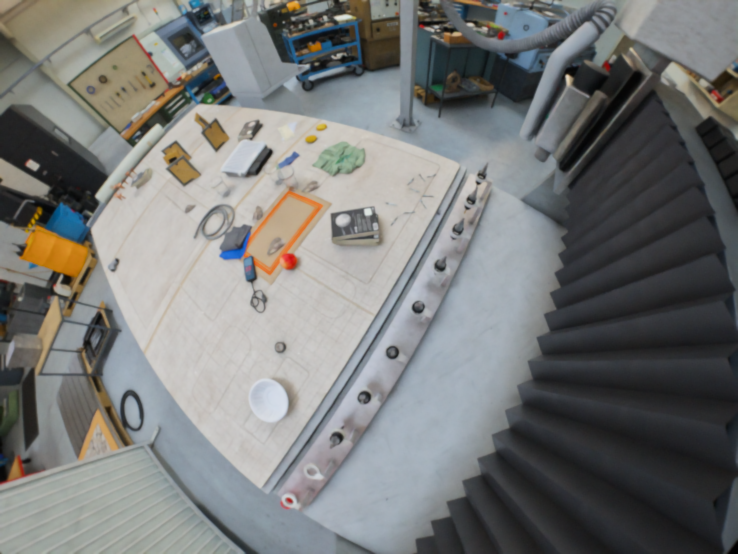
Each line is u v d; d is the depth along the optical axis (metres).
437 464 0.726
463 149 2.221
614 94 0.344
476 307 0.944
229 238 1.089
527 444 0.347
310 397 0.821
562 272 0.552
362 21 2.248
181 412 1.519
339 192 1.146
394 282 0.955
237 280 1.031
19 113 1.256
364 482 0.725
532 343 0.854
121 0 3.044
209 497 1.217
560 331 0.453
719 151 0.159
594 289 0.395
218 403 0.828
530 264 0.981
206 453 1.379
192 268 1.088
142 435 1.425
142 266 1.151
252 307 0.975
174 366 0.901
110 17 3.135
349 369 0.873
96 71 1.397
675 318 0.158
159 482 1.083
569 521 0.155
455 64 2.091
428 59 1.943
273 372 0.867
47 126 1.909
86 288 2.198
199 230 1.176
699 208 0.157
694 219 0.168
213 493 1.234
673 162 0.211
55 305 1.208
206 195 1.276
